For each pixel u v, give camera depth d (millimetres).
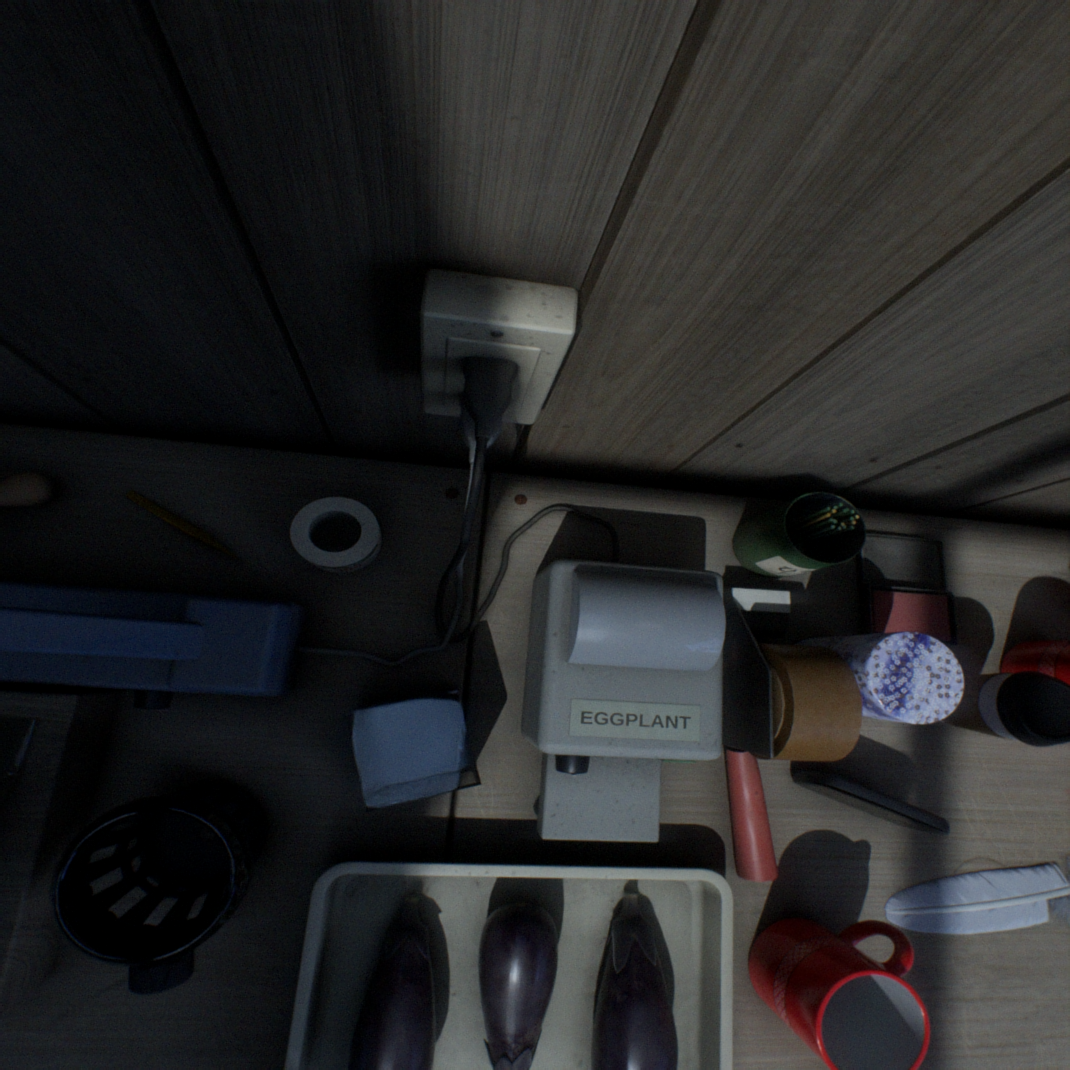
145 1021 438
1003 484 558
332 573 533
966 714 523
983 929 536
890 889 535
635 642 429
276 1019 449
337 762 497
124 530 517
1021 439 457
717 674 458
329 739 501
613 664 444
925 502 625
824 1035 464
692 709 448
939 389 392
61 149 241
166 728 486
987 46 180
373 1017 421
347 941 464
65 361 424
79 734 434
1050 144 211
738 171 231
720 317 326
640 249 277
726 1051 455
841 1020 477
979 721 511
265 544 531
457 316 287
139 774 475
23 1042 425
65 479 521
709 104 205
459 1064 455
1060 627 622
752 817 503
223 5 183
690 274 292
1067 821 573
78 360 422
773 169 229
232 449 547
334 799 490
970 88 193
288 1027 449
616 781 496
